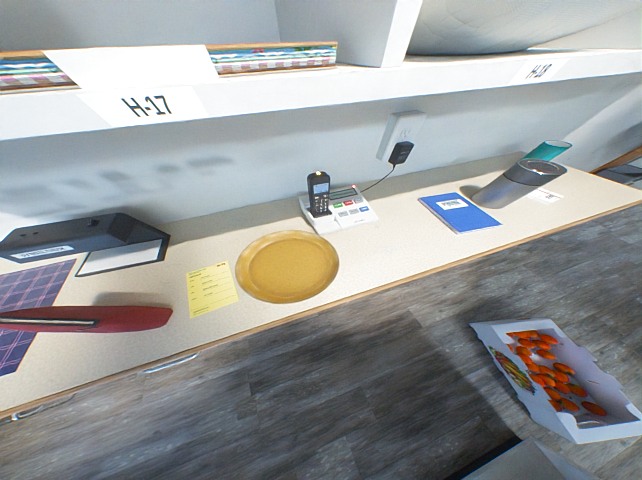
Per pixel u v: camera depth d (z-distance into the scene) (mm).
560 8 114
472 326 1015
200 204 439
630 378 859
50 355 265
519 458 644
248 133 318
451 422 774
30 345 274
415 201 492
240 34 205
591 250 1364
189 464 713
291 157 394
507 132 557
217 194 426
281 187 472
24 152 248
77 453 738
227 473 696
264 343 992
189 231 433
